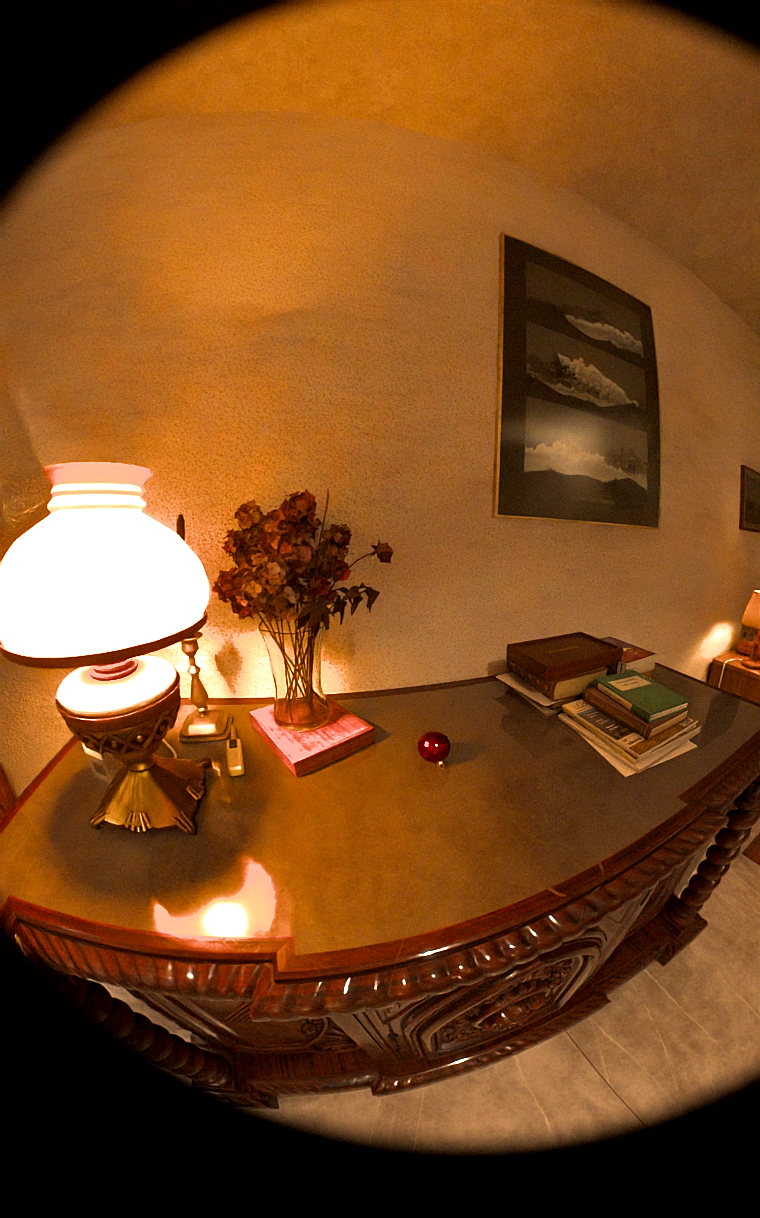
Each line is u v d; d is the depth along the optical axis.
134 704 0.243
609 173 0.693
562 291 0.832
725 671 1.298
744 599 1.490
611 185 0.749
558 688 0.666
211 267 0.485
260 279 0.542
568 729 0.608
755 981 0.342
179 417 0.531
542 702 0.661
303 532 0.453
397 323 0.686
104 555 0.203
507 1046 0.302
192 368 0.523
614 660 0.747
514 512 0.848
